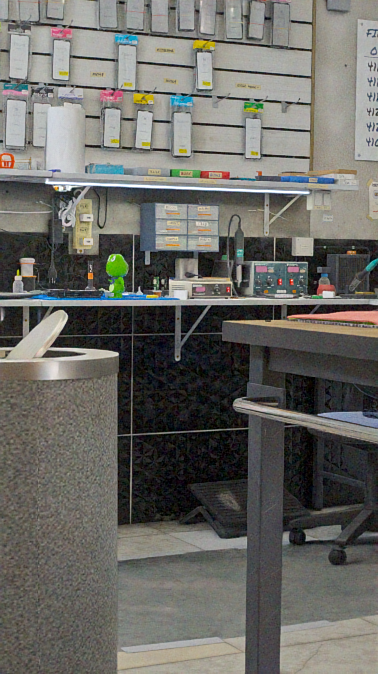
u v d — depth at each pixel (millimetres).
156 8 4759
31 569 2425
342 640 3430
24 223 4616
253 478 1936
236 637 3444
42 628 2437
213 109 4906
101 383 2496
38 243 4636
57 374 2418
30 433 2410
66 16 4620
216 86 4906
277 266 4887
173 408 4919
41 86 4591
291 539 4550
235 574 4122
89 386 2467
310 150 5107
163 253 4862
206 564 4251
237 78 4944
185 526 4847
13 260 4597
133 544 4535
